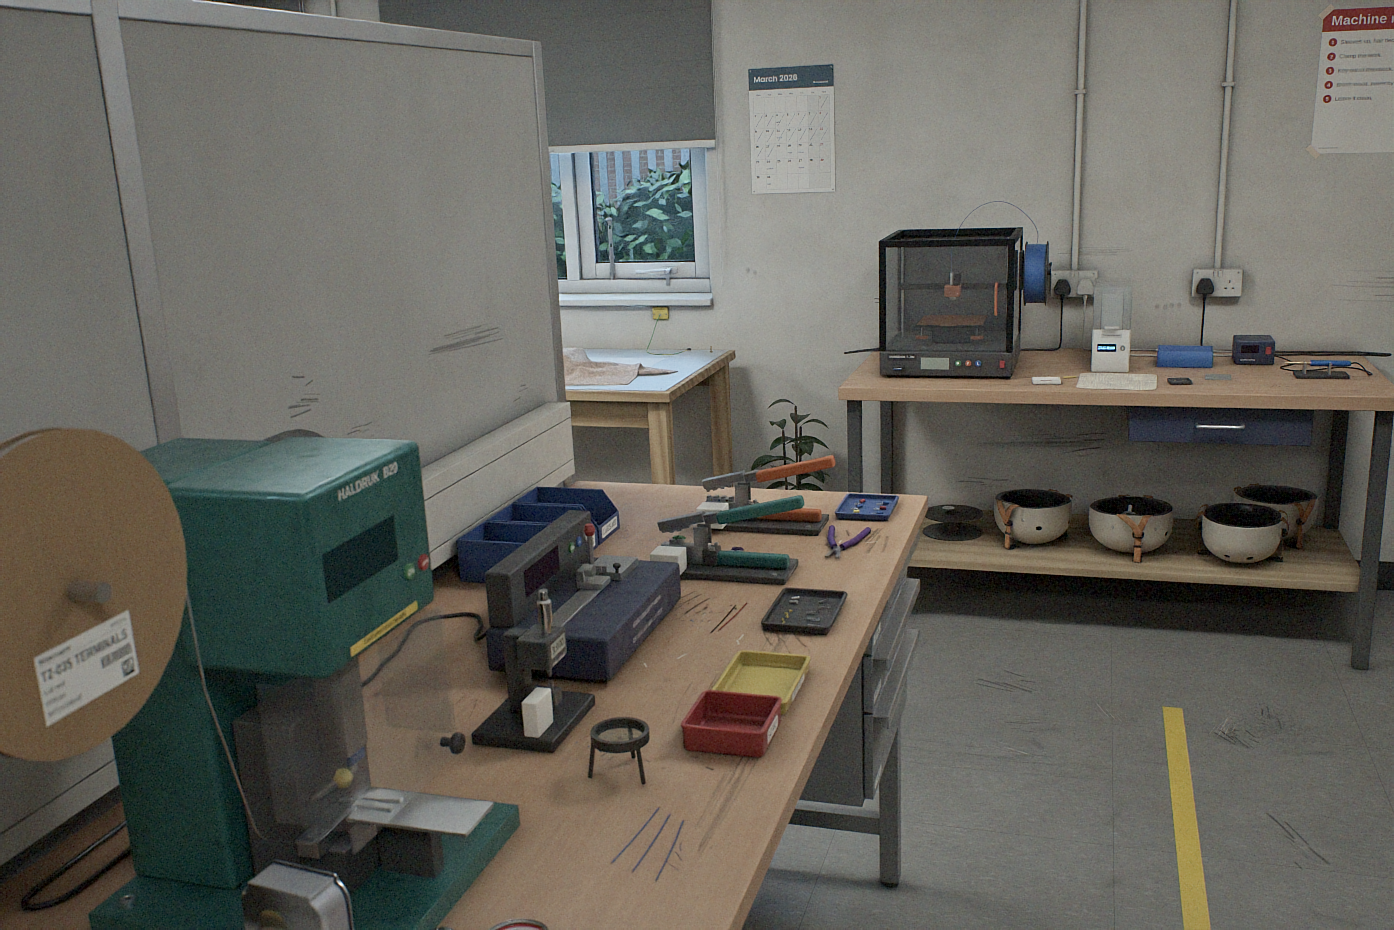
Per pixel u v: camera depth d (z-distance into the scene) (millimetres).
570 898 1248
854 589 2038
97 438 904
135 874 1324
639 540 2330
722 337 4668
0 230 1303
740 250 4563
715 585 2083
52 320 1372
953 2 4140
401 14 4697
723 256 4588
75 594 881
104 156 1435
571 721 1592
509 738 1555
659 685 1718
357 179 1923
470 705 1683
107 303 1447
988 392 3716
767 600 2007
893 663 2363
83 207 1408
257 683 1259
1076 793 3046
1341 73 3867
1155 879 2693
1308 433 3515
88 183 1413
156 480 962
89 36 1407
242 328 1677
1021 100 4156
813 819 2720
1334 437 4075
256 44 1684
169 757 1215
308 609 1095
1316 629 3928
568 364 4230
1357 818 2887
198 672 1179
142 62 1486
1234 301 4123
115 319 1460
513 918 1220
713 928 1191
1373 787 3013
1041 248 3913
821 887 2718
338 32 1855
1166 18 3969
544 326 2594
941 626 4082
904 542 2253
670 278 4851
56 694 876
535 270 2543
